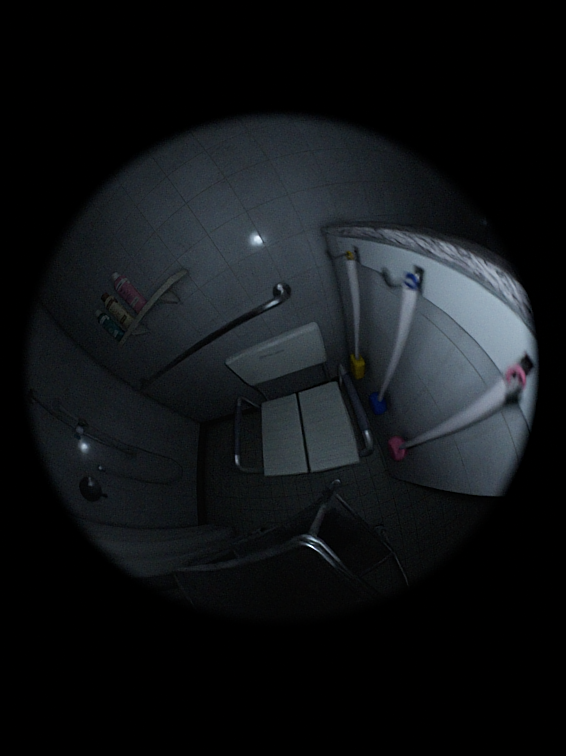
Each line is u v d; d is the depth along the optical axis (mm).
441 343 161
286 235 383
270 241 394
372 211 291
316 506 442
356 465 741
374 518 480
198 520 742
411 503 422
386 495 538
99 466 329
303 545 148
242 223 331
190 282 448
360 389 884
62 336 268
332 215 325
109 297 292
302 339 511
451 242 61
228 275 465
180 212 244
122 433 606
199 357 739
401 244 145
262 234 371
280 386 1057
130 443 633
